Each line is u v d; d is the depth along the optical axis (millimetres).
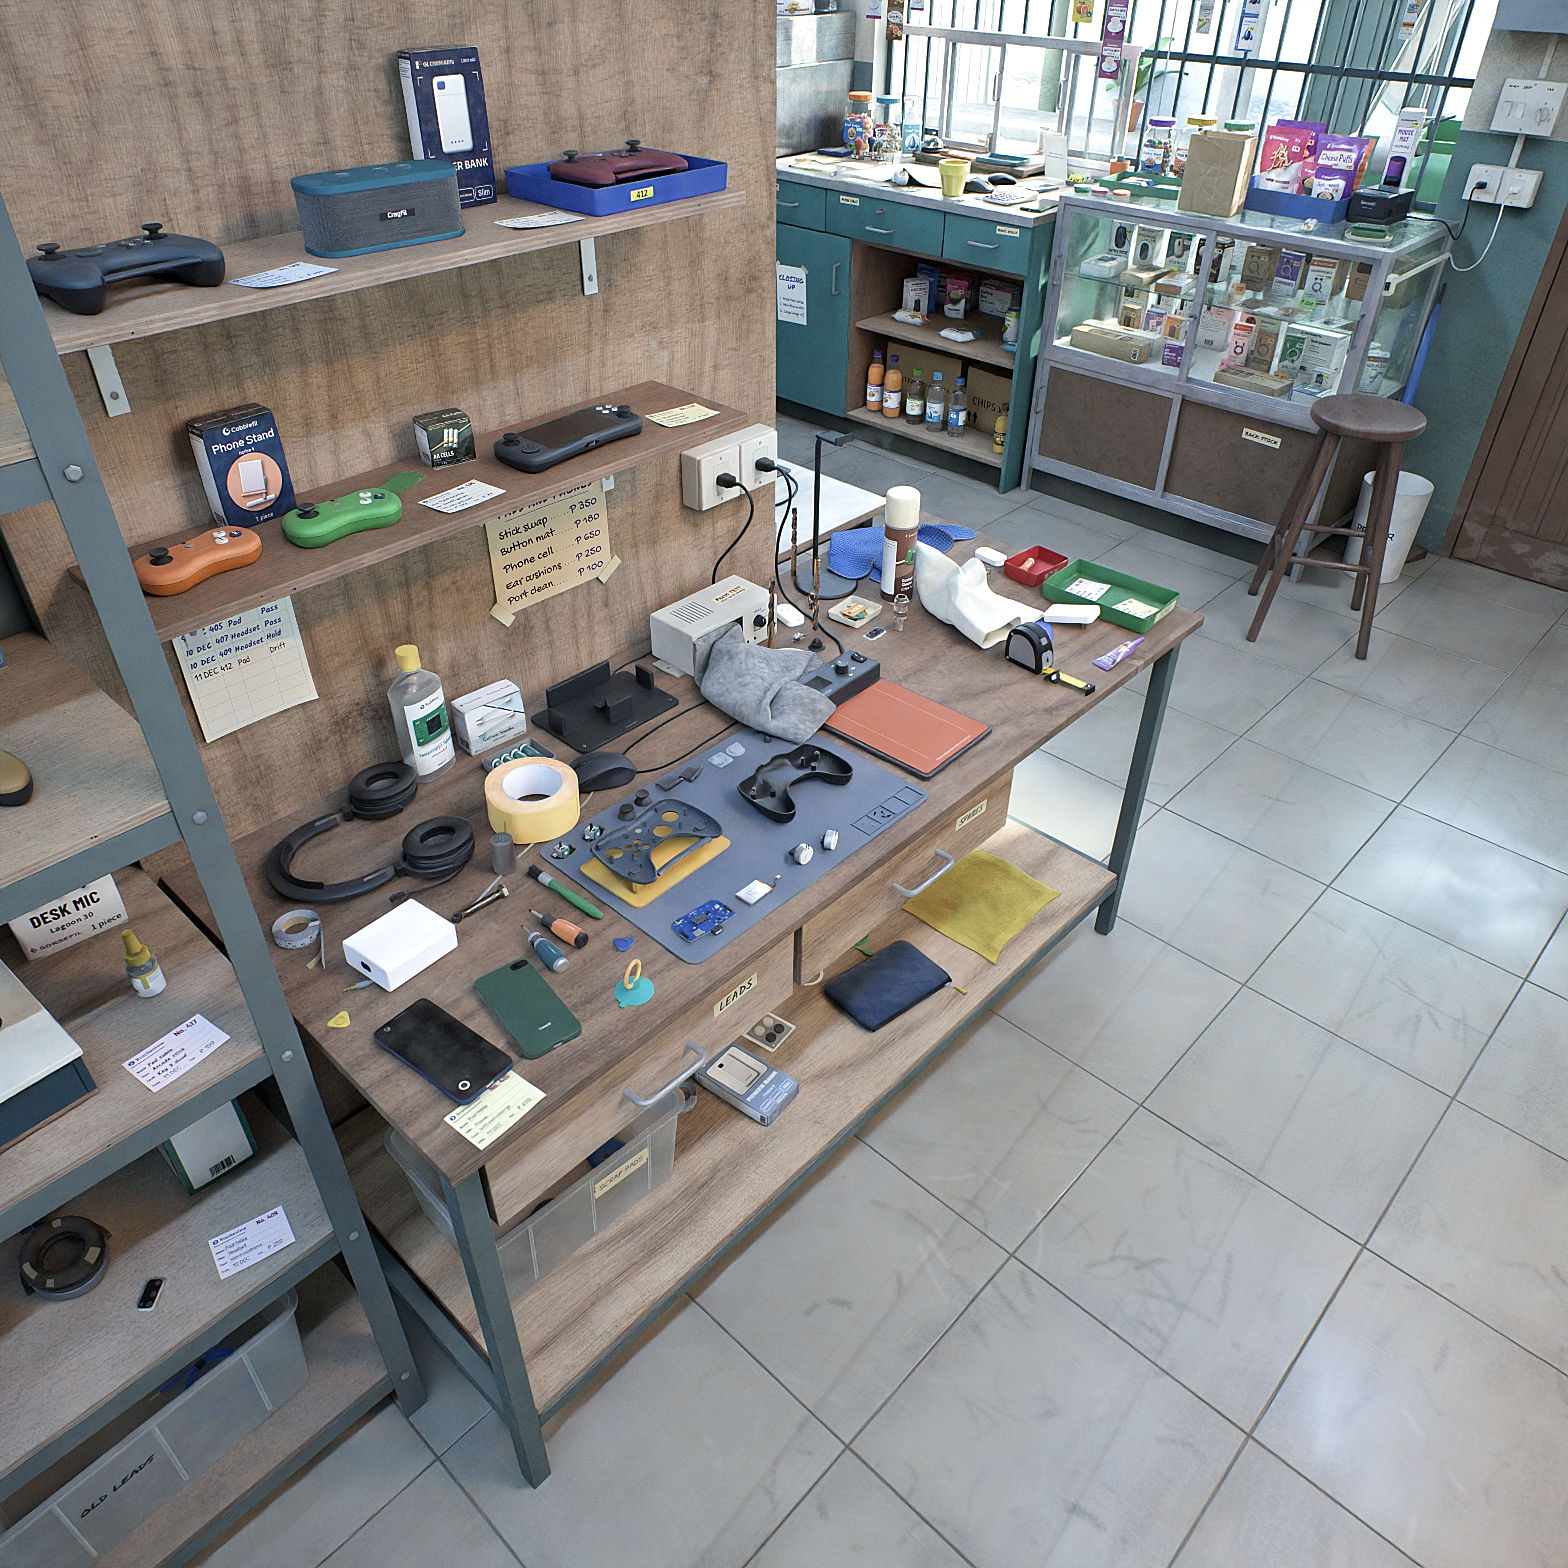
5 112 1074
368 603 1565
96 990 1286
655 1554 1569
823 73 4489
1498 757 3005
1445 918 2537
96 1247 1358
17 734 1111
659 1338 1802
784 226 4402
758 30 1637
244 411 1310
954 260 3993
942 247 3986
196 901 1471
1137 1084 2184
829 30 4424
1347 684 3275
